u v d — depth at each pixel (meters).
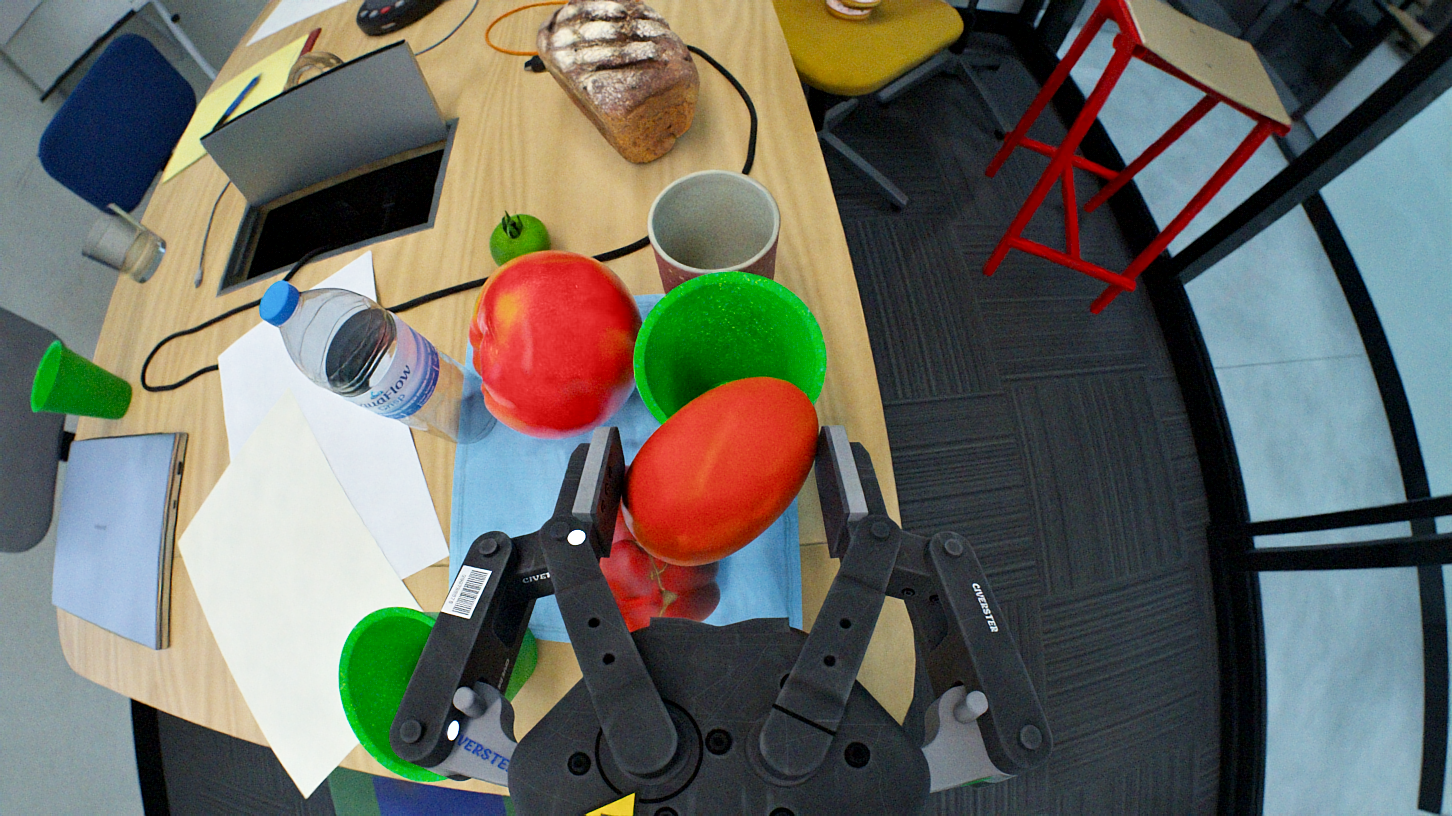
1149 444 0.961
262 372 0.350
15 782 0.447
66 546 0.319
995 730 0.076
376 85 0.347
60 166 0.516
